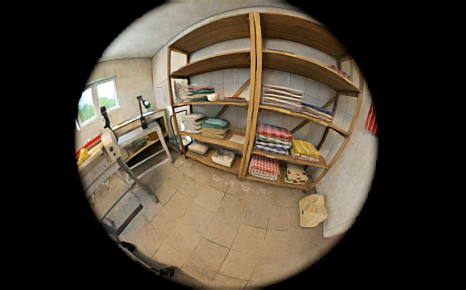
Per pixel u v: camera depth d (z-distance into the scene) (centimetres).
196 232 47.7
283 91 51.4
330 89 36.8
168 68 64.3
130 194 57.6
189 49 66.8
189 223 54.9
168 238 33.7
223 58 50.2
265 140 73.5
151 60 98.9
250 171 100.8
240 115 105.1
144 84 117.7
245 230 51.5
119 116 84.1
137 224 29.9
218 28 34.0
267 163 96.2
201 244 37.2
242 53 40.1
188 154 137.2
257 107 56.5
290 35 23.7
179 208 67.7
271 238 38.7
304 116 43.5
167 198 74.8
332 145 60.3
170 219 53.3
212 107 114.8
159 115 149.1
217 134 96.7
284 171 100.1
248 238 43.5
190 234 44.5
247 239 42.7
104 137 20.5
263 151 77.5
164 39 55.3
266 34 35.1
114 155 29.3
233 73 80.2
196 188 94.9
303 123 72.8
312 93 53.1
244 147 78.7
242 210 71.6
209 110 119.2
